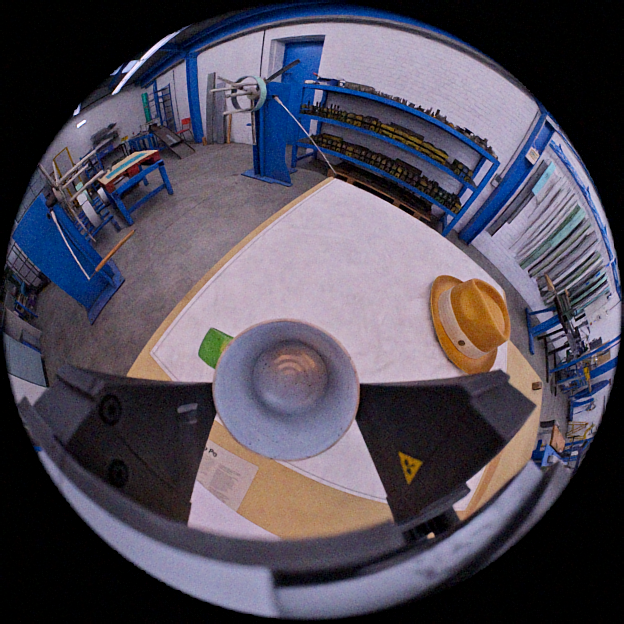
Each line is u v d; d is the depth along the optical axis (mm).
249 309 326
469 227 1905
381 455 63
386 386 69
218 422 237
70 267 629
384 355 321
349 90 1032
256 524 161
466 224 2032
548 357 1479
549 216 828
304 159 2518
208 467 199
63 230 437
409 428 50
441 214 2215
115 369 876
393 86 1023
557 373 1432
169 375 252
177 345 277
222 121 2311
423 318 368
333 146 1772
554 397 1181
